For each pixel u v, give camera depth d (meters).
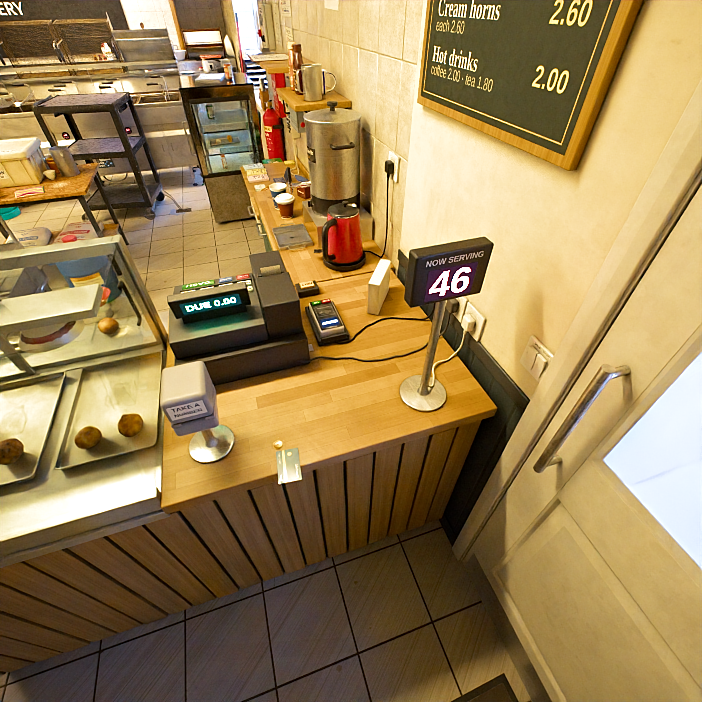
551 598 1.008
